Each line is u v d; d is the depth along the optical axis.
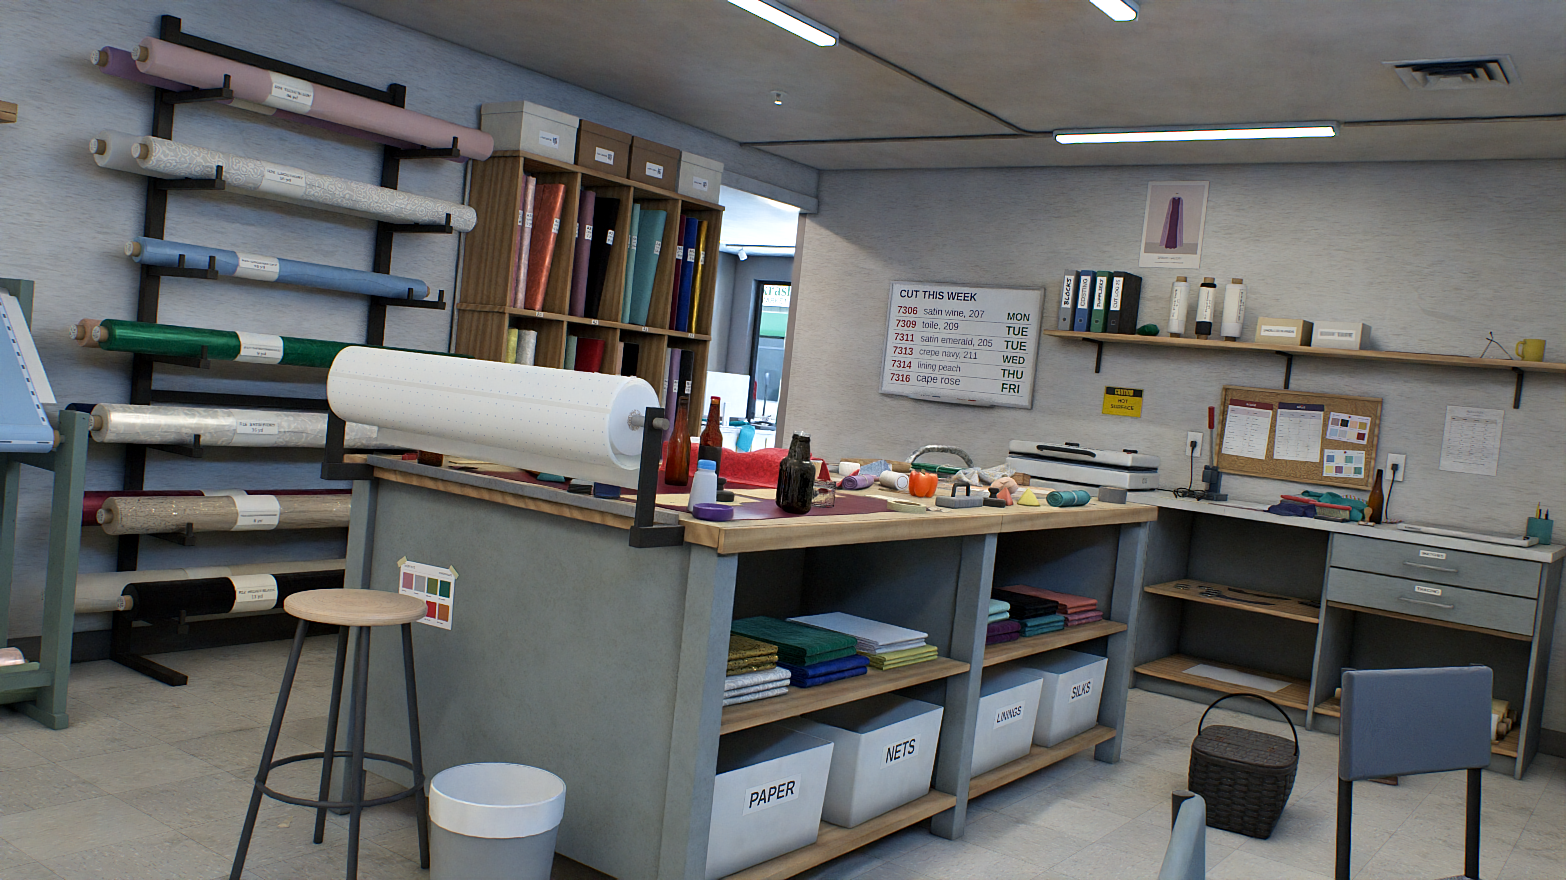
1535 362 5.083
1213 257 6.098
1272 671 5.859
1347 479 5.712
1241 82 4.616
